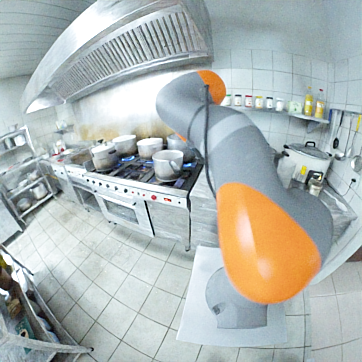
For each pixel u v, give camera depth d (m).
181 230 1.156
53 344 0.224
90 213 2.001
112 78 1.384
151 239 1.560
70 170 1.572
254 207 0.150
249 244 0.136
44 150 2.228
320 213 0.123
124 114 1.674
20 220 1.693
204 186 0.924
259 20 0.625
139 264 1.258
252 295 0.118
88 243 1.472
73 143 2.514
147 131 1.667
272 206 0.140
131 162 1.463
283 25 0.554
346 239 0.441
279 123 1.042
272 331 0.196
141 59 1.083
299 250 0.105
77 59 1.068
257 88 0.984
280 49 0.702
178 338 0.240
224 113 0.231
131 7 0.287
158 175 1.019
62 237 1.509
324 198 0.620
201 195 0.838
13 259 0.704
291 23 0.504
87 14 0.329
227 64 0.981
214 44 0.918
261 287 0.110
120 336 0.595
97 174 1.263
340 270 0.634
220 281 0.313
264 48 0.763
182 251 1.388
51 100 1.621
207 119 0.233
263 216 0.139
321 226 0.111
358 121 0.380
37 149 2.066
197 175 1.105
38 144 2.069
